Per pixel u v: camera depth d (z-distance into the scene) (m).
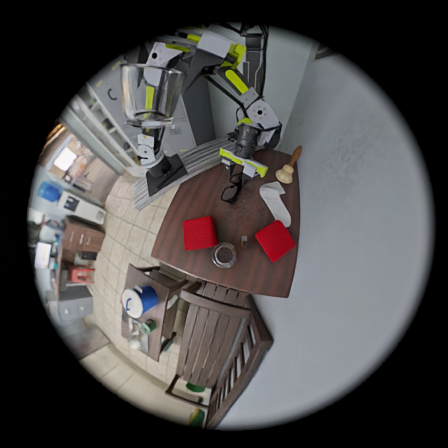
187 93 0.355
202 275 0.295
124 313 0.518
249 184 0.385
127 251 1.143
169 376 0.540
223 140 0.426
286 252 0.282
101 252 1.127
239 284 0.286
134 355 0.600
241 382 0.154
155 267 0.997
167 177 0.339
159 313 0.562
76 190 0.712
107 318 0.762
